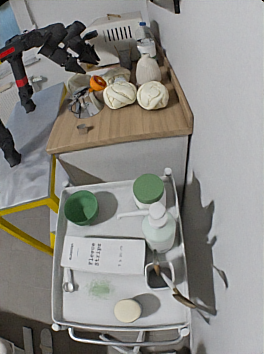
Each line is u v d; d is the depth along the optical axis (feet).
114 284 1.510
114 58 3.016
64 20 3.800
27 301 3.701
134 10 3.776
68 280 1.567
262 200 0.732
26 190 2.037
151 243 1.367
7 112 5.801
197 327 2.274
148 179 1.644
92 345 3.035
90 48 2.243
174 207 1.821
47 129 2.591
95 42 2.713
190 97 1.863
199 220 2.228
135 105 2.336
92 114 2.337
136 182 1.646
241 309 0.867
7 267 4.263
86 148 2.246
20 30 3.918
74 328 3.297
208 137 1.501
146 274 1.275
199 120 1.692
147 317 1.311
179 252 1.585
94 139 2.104
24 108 3.172
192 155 2.273
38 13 3.375
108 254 1.475
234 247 1.099
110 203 1.949
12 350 1.460
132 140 2.123
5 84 5.032
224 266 1.293
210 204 1.680
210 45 0.955
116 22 2.406
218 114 1.168
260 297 0.666
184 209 3.525
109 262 1.438
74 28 1.793
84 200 1.939
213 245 1.628
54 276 1.529
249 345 0.622
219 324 1.254
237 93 0.816
